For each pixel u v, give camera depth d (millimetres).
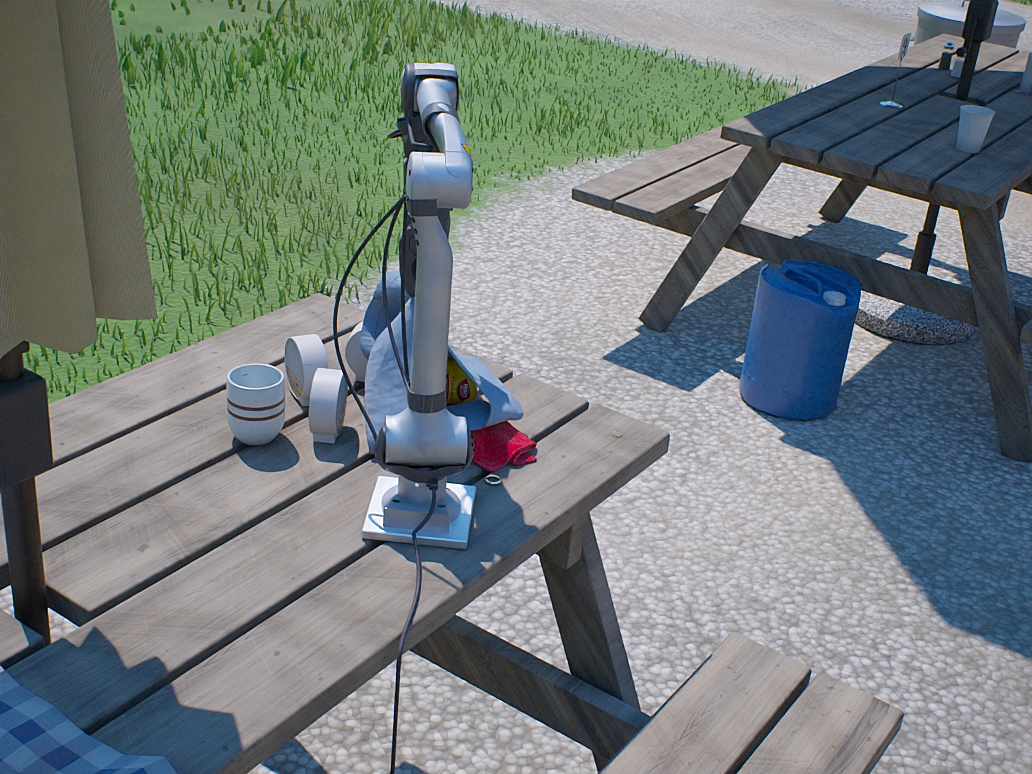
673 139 6002
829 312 3553
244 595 1605
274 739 1417
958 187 3286
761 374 3696
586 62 7094
